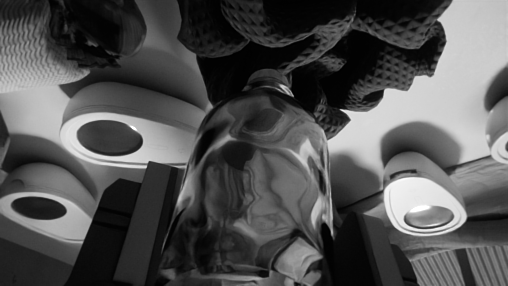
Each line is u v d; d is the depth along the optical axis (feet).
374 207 1.572
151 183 0.337
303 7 0.772
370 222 0.377
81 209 1.271
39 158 1.254
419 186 1.260
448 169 1.396
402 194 1.295
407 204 1.332
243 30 0.745
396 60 0.880
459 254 2.122
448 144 1.297
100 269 0.283
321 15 0.744
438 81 1.083
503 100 1.111
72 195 1.244
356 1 0.760
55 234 1.392
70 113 0.965
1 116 1.034
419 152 1.322
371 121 1.194
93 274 0.279
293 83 0.916
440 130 1.241
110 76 1.017
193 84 1.051
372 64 0.898
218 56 0.803
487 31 0.966
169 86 1.052
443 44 0.840
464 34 0.969
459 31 0.962
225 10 0.744
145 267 0.276
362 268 0.346
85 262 0.284
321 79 1.007
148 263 0.279
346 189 1.474
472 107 1.168
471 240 1.685
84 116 0.950
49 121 1.131
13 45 0.705
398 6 0.773
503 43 0.996
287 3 0.792
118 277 0.265
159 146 1.056
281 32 0.736
